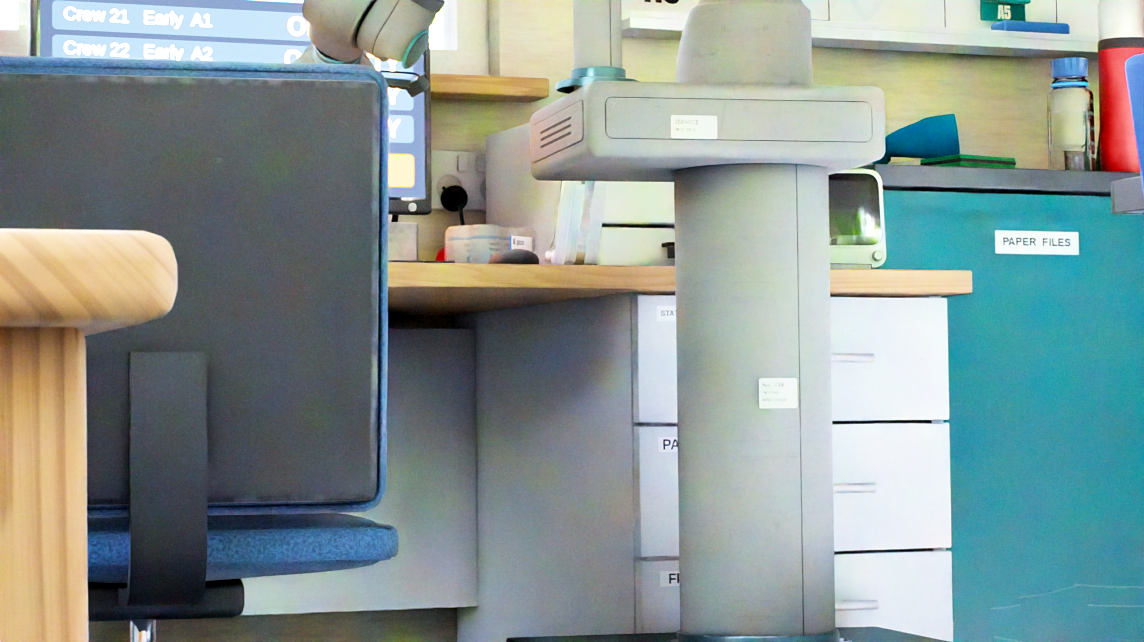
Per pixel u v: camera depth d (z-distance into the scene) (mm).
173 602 2440
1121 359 3681
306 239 2442
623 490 3123
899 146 3689
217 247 2421
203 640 3564
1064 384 3643
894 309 3226
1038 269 3635
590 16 2744
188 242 2414
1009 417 3606
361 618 3652
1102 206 3680
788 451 2772
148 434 2396
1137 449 3685
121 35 3340
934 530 3234
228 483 2434
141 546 2393
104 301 698
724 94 2721
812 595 2780
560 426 3309
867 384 3207
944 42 3957
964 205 3594
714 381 2785
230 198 2422
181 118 2408
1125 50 3753
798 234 2790
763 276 2775
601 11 2744
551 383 3338
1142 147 1772
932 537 3233
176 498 2401
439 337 3577
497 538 3515
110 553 2453
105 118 2390
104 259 697
